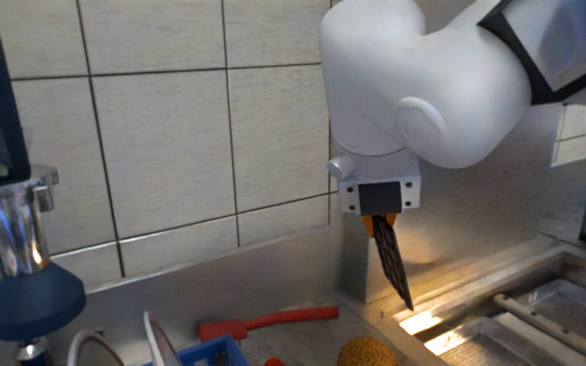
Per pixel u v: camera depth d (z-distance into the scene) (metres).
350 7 0.286
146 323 0.299
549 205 1.203
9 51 0.509
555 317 0.921
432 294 0.829
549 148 0.989
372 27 0.263
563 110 1.141
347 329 0.747
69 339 0.622
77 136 0.571
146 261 0.669
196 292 0.707
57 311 0.272
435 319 0.827
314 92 0.737
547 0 0.246
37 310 0.266
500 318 0.874
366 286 0.807
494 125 0.217
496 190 0.930
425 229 0.845
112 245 0.636
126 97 0.588
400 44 0.245
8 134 0.246
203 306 0.721
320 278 0.839
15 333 0.262
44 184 0.259
